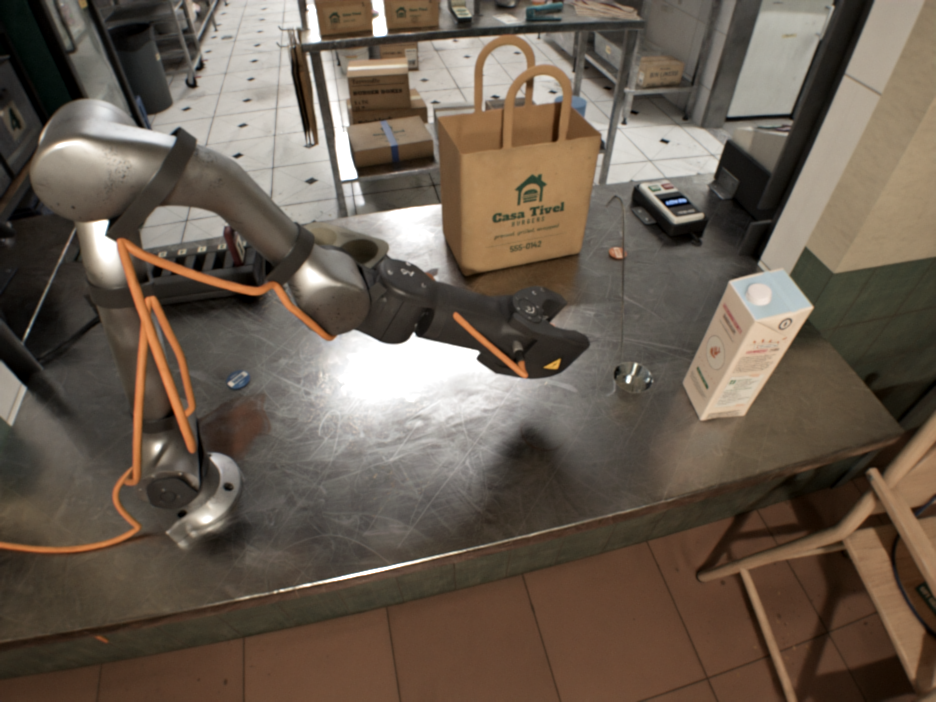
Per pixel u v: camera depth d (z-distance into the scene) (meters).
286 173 3.051
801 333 0.852
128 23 3.551
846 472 1.605
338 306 0.486
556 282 0.987
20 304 0.955
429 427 0.730
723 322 0.652
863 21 0.704
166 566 0.596
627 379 0.778
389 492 0.664
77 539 0.615
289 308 0.456
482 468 0.687
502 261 0.995
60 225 1.133
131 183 0.339
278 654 1.366
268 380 0.786
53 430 0.722
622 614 1.436
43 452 0.697
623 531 1.462
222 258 0.986
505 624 1.423
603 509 0.648
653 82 3.339
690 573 1.510
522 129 0.969
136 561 0.599
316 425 0.732
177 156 0.351
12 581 0.576
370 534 0.627
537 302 0.622
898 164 0.664
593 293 0.916
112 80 2.566
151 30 3.394
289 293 0.967
